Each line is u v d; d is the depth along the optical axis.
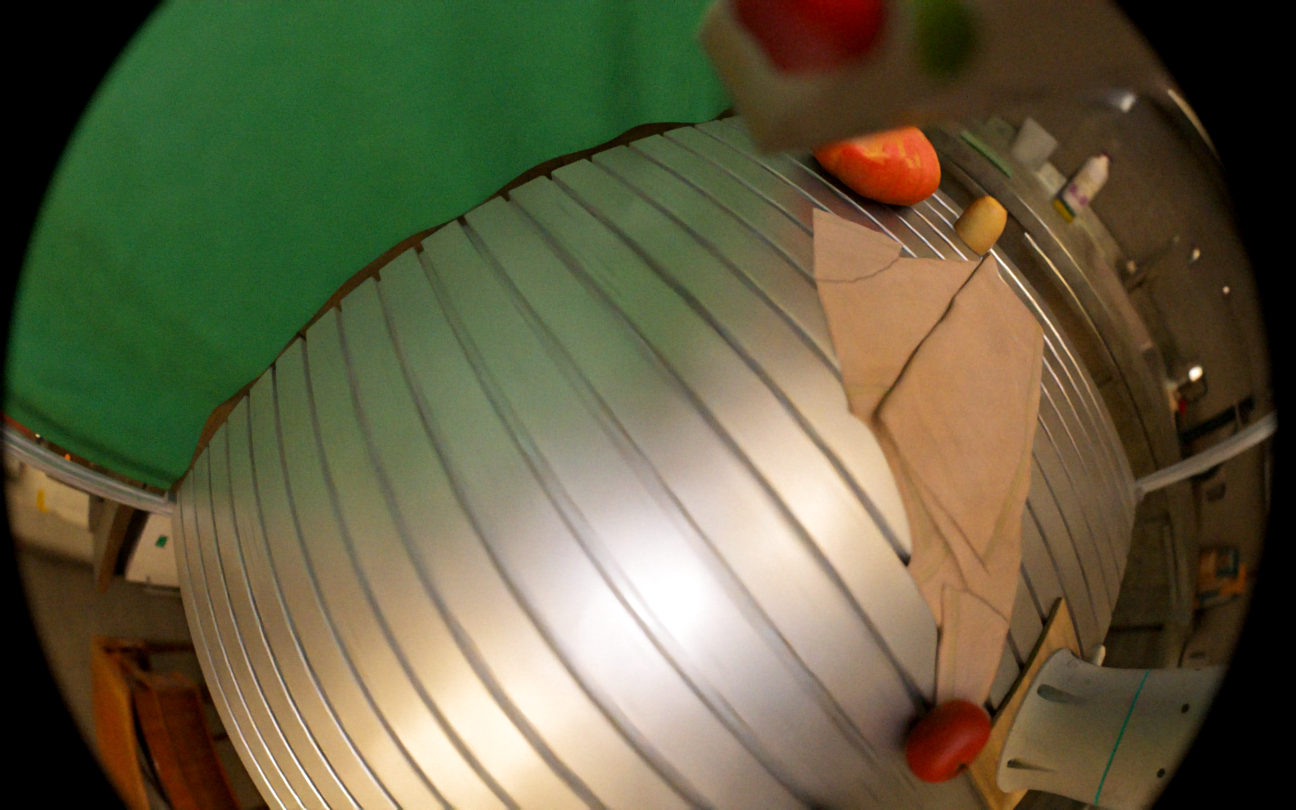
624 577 0.200
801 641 0.184
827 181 0.332
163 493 0.245
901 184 0.262
